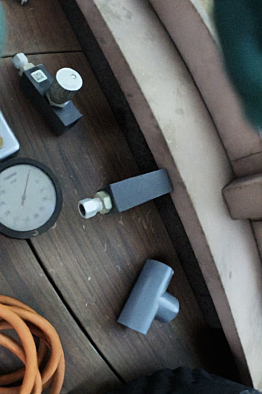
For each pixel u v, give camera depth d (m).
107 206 0.188
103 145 0.259
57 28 0.237
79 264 0.221
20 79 0.193
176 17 0.237
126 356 0.236
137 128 0.263
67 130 0.230
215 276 0.250
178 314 0.296
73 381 0.193
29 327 0.165
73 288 0.213
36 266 0.195
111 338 0.229
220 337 0.326
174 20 0.241
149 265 0.248
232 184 0.272
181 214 0.248
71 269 0.215
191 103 0.261
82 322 0.212
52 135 0.221
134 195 0.202
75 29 0.252
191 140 0.246
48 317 0.192
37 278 0.193
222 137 0.282
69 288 0.211
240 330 0.265
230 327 0.269
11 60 0.198
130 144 0.284
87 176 0.241
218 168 0.274
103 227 0.245
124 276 0.252
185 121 0.245
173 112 0.234
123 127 0.279
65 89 0.173
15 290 0.179
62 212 0.218
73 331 0.205
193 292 0.326
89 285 0.224
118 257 0.251
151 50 0.231
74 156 0.234
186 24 0.234
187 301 0.311
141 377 0.207
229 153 0.286
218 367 0.343
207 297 0.307
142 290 0.231
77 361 0.200
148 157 0.273
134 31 0.219
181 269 0.311
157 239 0.290
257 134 0.246
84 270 0.224
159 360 0.264
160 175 0.226
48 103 0.196
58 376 0.163
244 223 0.299
